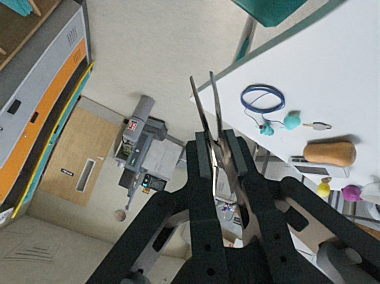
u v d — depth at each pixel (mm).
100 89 2674
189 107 2219
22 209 2629
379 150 309
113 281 56
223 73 326
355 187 539
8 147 965
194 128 2882
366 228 950
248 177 87
